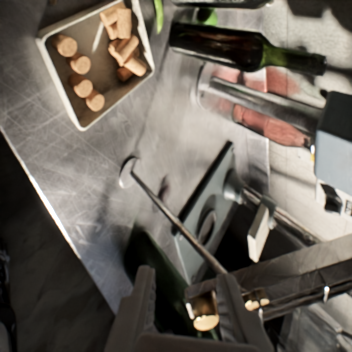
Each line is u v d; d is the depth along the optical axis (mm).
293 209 927
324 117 386
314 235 601
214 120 705
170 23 501
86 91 321
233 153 806
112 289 473
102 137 407
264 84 752
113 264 466
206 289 270
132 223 492
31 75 309
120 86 406
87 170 393
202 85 608
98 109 339
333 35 570
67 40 292
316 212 841
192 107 606
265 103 508
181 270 672
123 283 495
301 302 260
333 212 394
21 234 1122
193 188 663
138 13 382
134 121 459
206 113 664
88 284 1465
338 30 558
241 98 552
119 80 415
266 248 1197
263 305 254
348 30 542
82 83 315
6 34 283
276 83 751
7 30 283
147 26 453
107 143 417
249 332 93
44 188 342
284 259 275
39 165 332
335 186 389
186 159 617
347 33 546
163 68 503
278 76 735
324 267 261
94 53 371
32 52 307
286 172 874
